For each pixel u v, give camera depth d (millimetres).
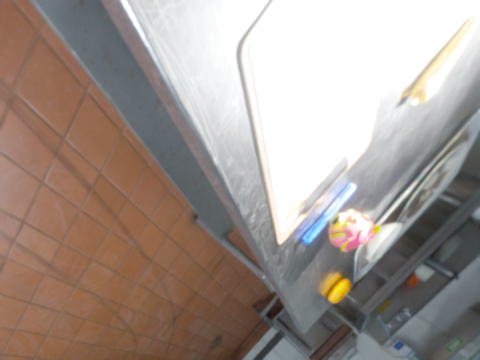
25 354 1405
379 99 414
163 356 2344
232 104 272
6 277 1089
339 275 925
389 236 857
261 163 351
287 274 644
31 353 1425
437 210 2555
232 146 306
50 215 1036
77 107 872
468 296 2382
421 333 2526
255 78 264
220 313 2468
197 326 2361
